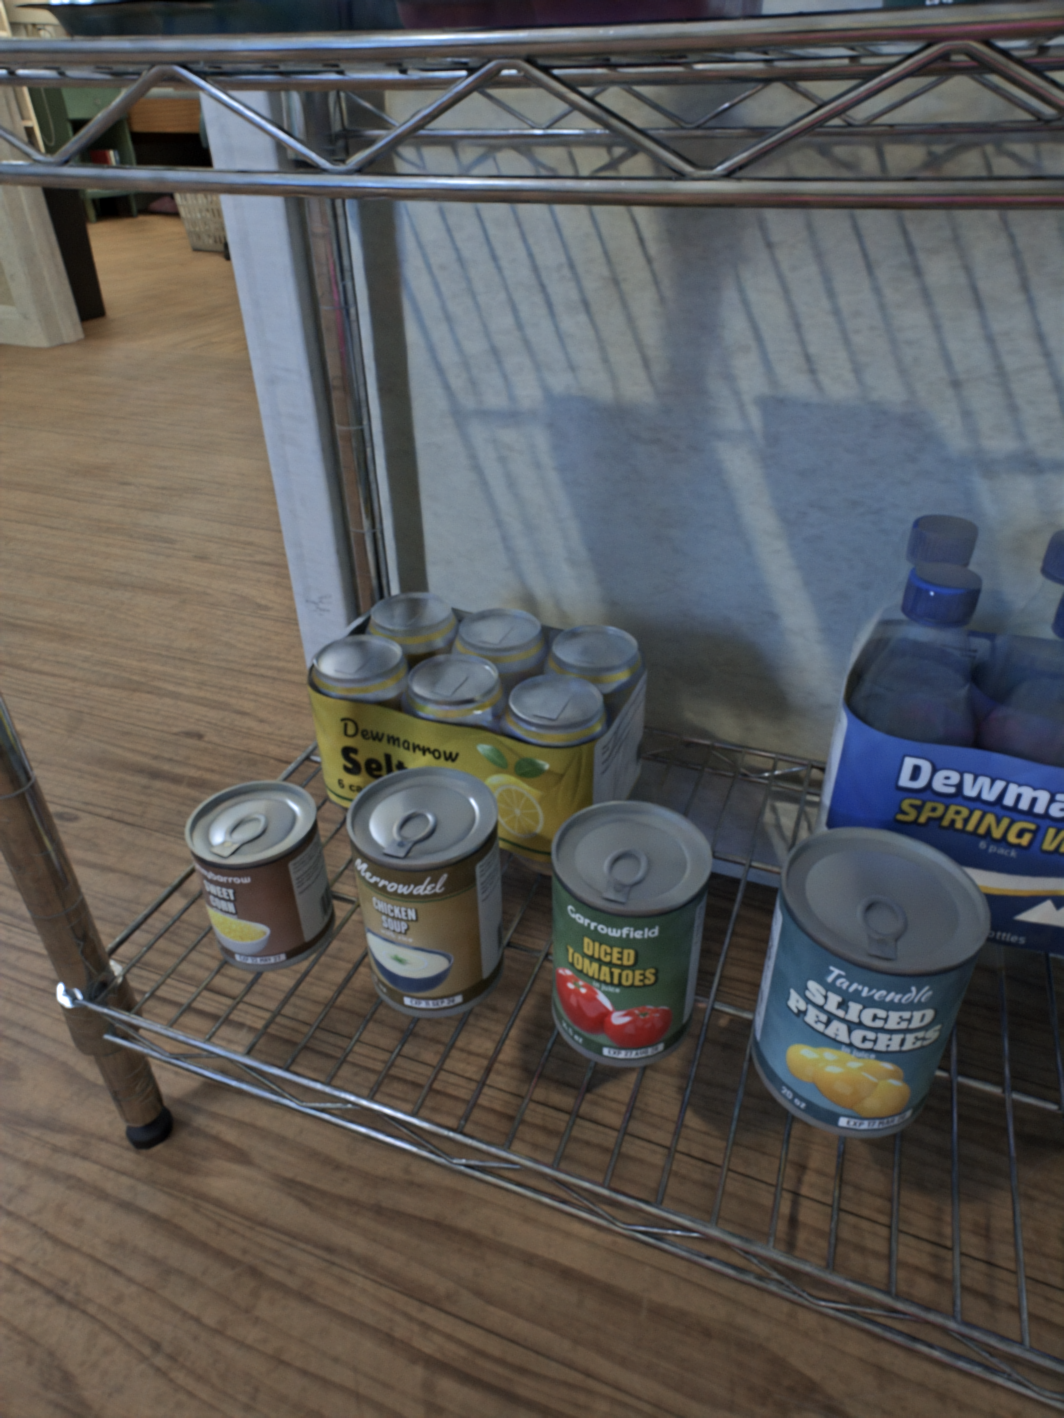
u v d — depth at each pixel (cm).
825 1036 39.5
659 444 60.4
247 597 120.9
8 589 123.5
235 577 126.2
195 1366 47.4
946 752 43.9
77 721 96.8
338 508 71.9
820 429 56.3
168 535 138.8
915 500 56.5
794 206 18.2
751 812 72.2
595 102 18.6
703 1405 45.7
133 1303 49.9
